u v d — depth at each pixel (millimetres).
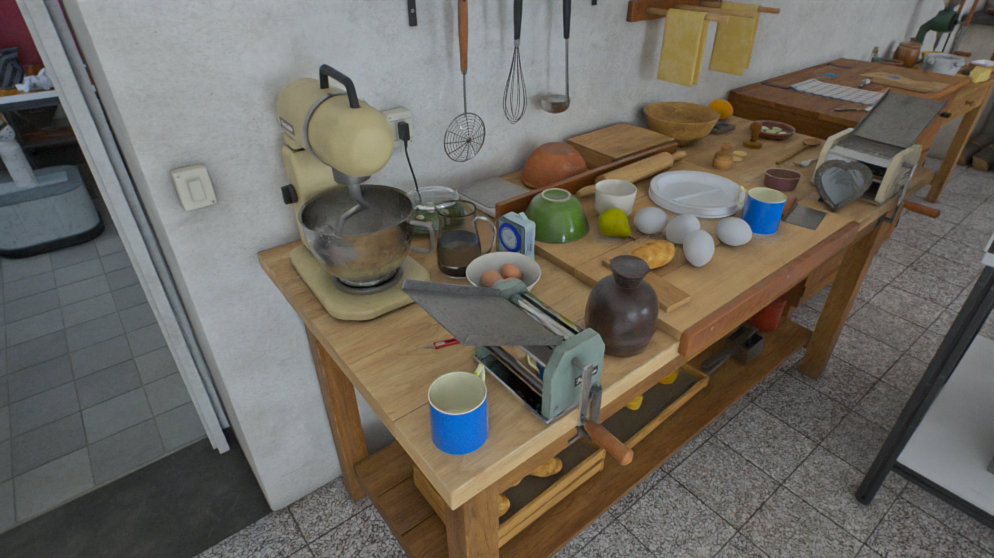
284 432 1532
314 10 1109
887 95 1605
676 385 1835
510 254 1139
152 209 1141
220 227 1177
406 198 1090
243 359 1350
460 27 1229
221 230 1182
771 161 1733
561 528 1422
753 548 1555
